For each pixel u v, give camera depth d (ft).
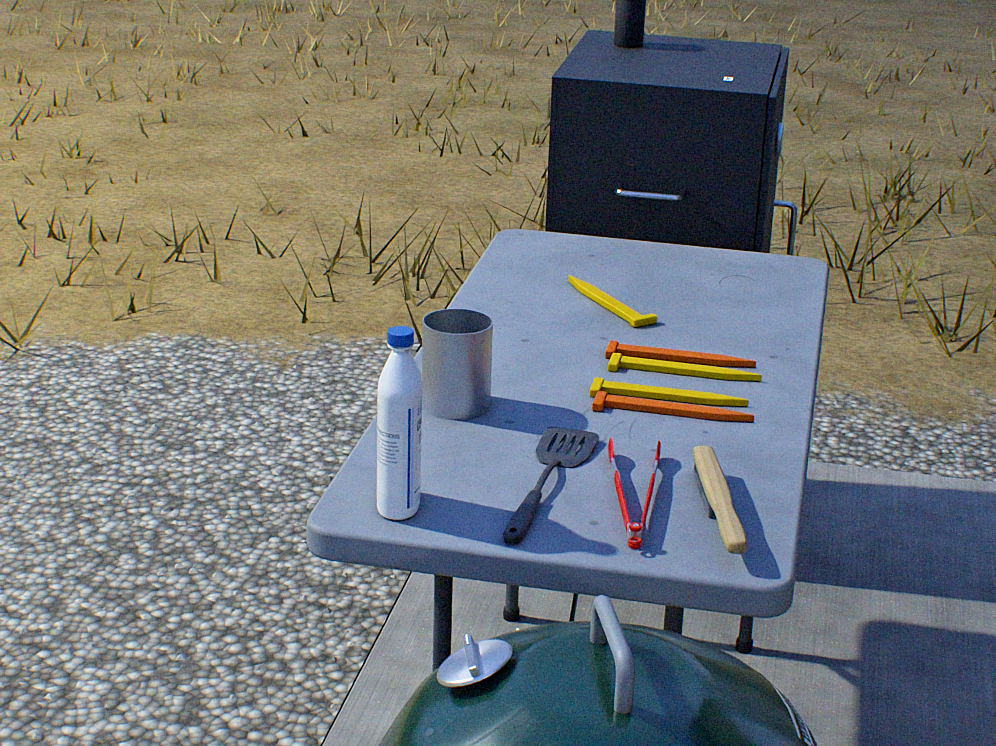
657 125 10.780
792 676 10.731
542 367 8.804
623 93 10.747
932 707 10.472
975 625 11.350
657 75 10.908
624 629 5.877
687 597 6.956
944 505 12.888
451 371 8.109
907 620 11.380
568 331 9.256
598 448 7.971
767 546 7.180
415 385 7.097
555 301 9.653
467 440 8.002
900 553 12.199
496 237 10.605
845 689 10.619
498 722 5.457
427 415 8.235
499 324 9.314
